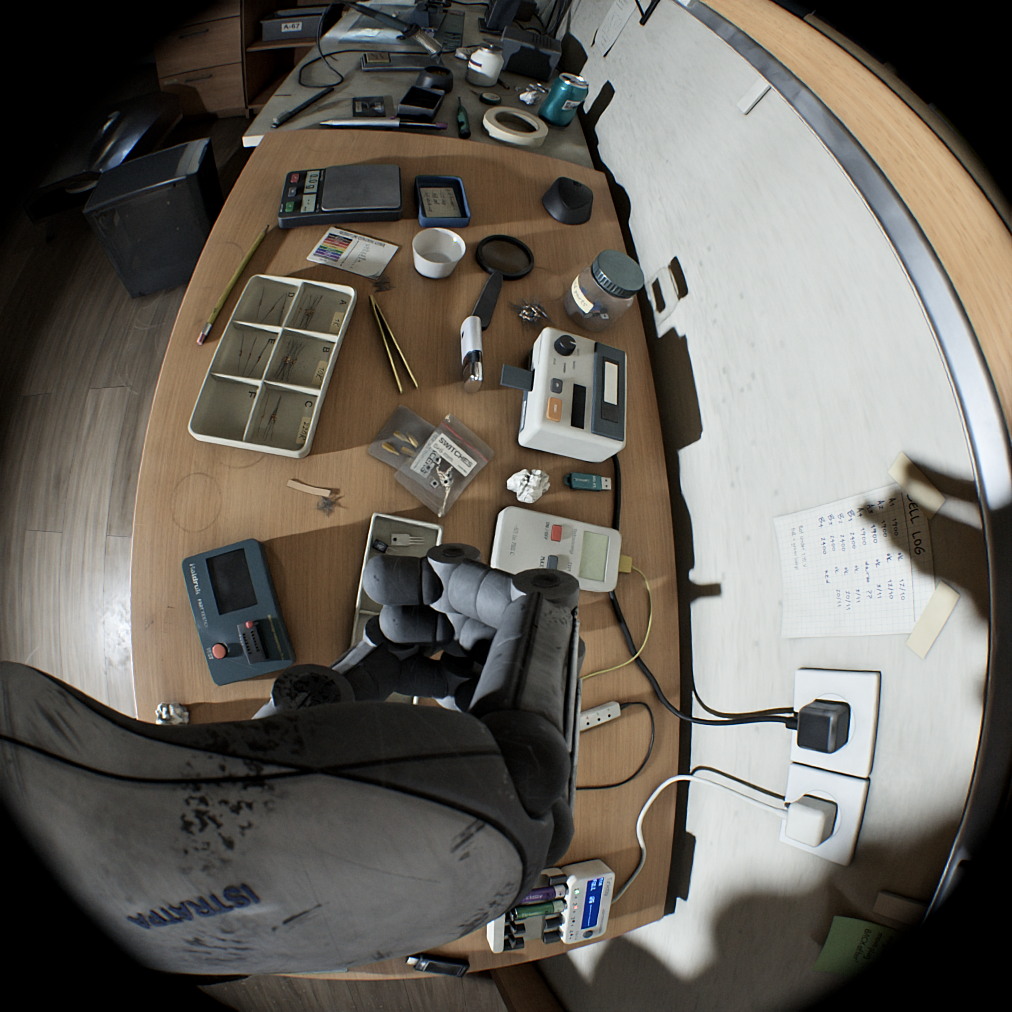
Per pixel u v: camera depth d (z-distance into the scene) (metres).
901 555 0.221
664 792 0.402
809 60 0.056
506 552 0.382
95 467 0.892
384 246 0.435
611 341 0.494
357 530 0.373
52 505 0.820
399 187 0.438
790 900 0.232
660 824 0.393
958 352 0.064
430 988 0.816
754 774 0.328
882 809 0.188
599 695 0.404
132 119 0.742
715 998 0.244
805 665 0.298
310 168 0.432
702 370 0.442
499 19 0.639
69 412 0.877
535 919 0.322
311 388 0.367
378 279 0.426
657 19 0.373
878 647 0.232
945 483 0.188
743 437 0.386
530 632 0.083
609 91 0.563
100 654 0.806
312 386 0.381
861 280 0.235
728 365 0.401
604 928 0.315
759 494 0.367
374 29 0.581
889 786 0.190
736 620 0.387
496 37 0.690
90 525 0.862
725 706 0.385
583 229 0.529
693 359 0.455
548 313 0.477
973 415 0.063
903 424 0.220
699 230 0.418
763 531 0.361
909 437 0.215
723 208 0.373
